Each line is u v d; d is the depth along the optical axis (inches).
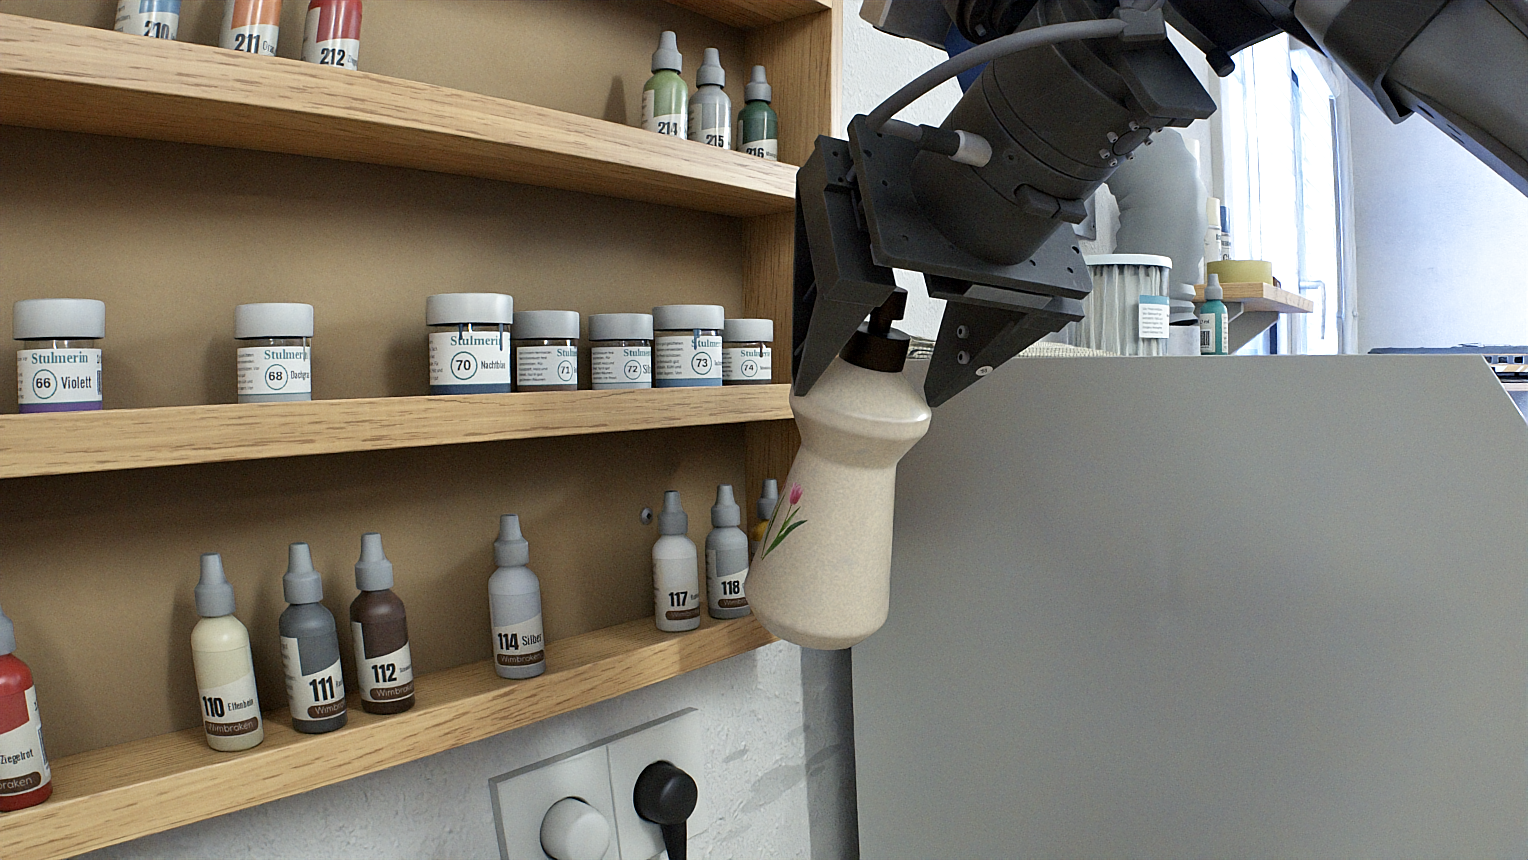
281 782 11.68
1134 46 12.08
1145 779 22.49
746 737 25.48
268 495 14.21
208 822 12.83
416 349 16.88
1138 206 38.67
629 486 21.71
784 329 24.30
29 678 9.25
